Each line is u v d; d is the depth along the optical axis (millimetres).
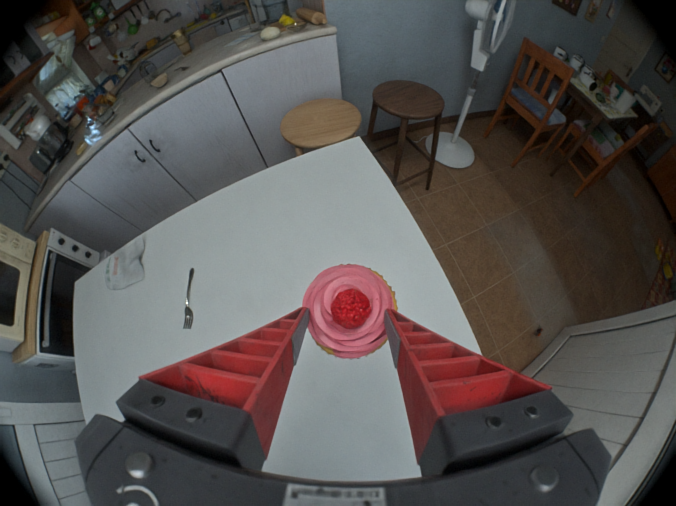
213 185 1141
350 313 102
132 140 672
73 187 627
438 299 438
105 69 1186
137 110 580
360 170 569
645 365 247
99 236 959
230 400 62
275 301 467
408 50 931
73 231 799
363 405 378
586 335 701
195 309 474
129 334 460
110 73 1267
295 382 404
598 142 867
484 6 511
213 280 496
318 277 146
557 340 882
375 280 141
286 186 572
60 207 638
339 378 401
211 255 520
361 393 387
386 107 789
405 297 447
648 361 244
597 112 685
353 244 497
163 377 55
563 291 1022
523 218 1225
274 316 455
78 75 877
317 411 380
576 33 688
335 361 414
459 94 1315
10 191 401
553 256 1110
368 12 692
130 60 1363
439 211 1290
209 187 1139
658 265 881
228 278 494
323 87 884
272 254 506
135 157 746
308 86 855
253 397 52
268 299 469
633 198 1178
